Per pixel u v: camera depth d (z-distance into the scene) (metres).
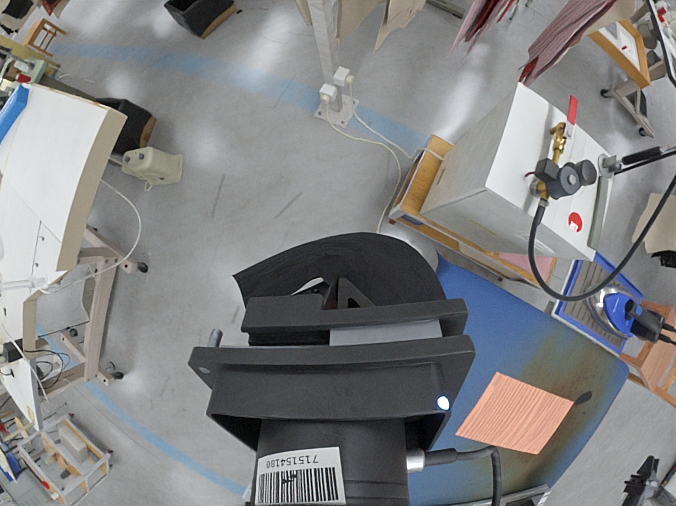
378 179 1.436
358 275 0.186
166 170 1.366
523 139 0.443
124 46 1.520
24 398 0.746
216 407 0.087
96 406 1.658
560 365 0.533
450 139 1.399
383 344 0.096
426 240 1.431
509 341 0.542
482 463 0.557
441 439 0.562
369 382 0.089
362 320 0.105
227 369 0.099
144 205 1.537
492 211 0.555
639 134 1.256
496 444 0.552
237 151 1.481
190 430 1.581
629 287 0.509
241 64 1.461
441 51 1.375
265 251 1.490
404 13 0.890
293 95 1.448
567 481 1.398
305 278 0.158
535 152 0.442
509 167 0.448
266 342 0.116
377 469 0.073
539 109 0.437
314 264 0.175
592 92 1.289
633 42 0.767
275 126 1.462
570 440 0.534
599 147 0.426
